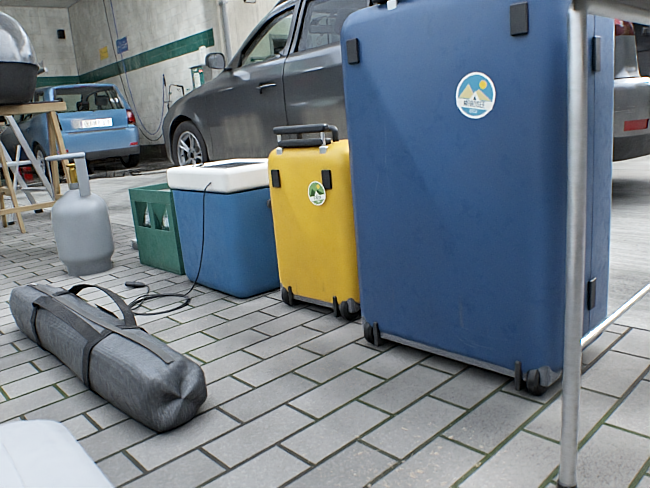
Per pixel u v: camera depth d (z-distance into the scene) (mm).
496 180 983
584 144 652
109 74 12993
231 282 1755
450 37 985
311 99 3603
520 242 975
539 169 921
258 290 1785
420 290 1172
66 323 1212
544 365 1001
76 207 2188
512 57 908
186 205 1875
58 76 14095
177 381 1020
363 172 1218
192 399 1047
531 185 935
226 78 4293
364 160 1208
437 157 1065
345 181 1399
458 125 1015
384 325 1276
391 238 1200
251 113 4110
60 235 2210
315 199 1459
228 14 9442
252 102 4073
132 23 11610
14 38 2312
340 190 1409
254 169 1710
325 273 1509
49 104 2590
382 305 1266
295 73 3665
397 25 1064
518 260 985
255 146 4192
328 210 1446
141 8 11188
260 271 1772
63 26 14021
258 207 1736
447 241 1092
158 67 11182
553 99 886
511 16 885
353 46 1147
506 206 979
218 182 1677
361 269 1293
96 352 1134
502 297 1027
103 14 12562
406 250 1176
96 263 2271
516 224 973
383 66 1112
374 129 1167
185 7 9980
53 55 13946
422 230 1132
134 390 1007
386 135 1146
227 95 4292
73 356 1221
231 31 9523
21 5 13233
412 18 1035
